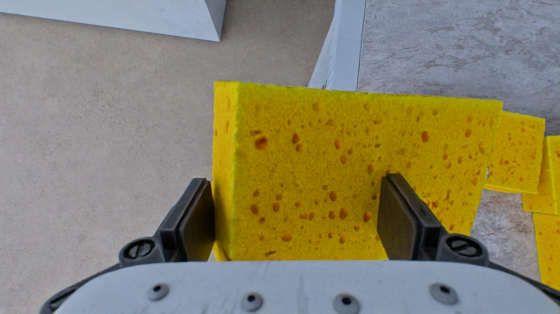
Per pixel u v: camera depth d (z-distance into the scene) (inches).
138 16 43.82
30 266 45.12
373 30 13.82
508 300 2.05
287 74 48.29
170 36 48.50
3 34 48.06
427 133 5.28
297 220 4.65
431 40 13.82
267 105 3.99
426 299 2.06
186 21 43.41
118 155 46.74
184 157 46.89
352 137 4.65
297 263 2.44
